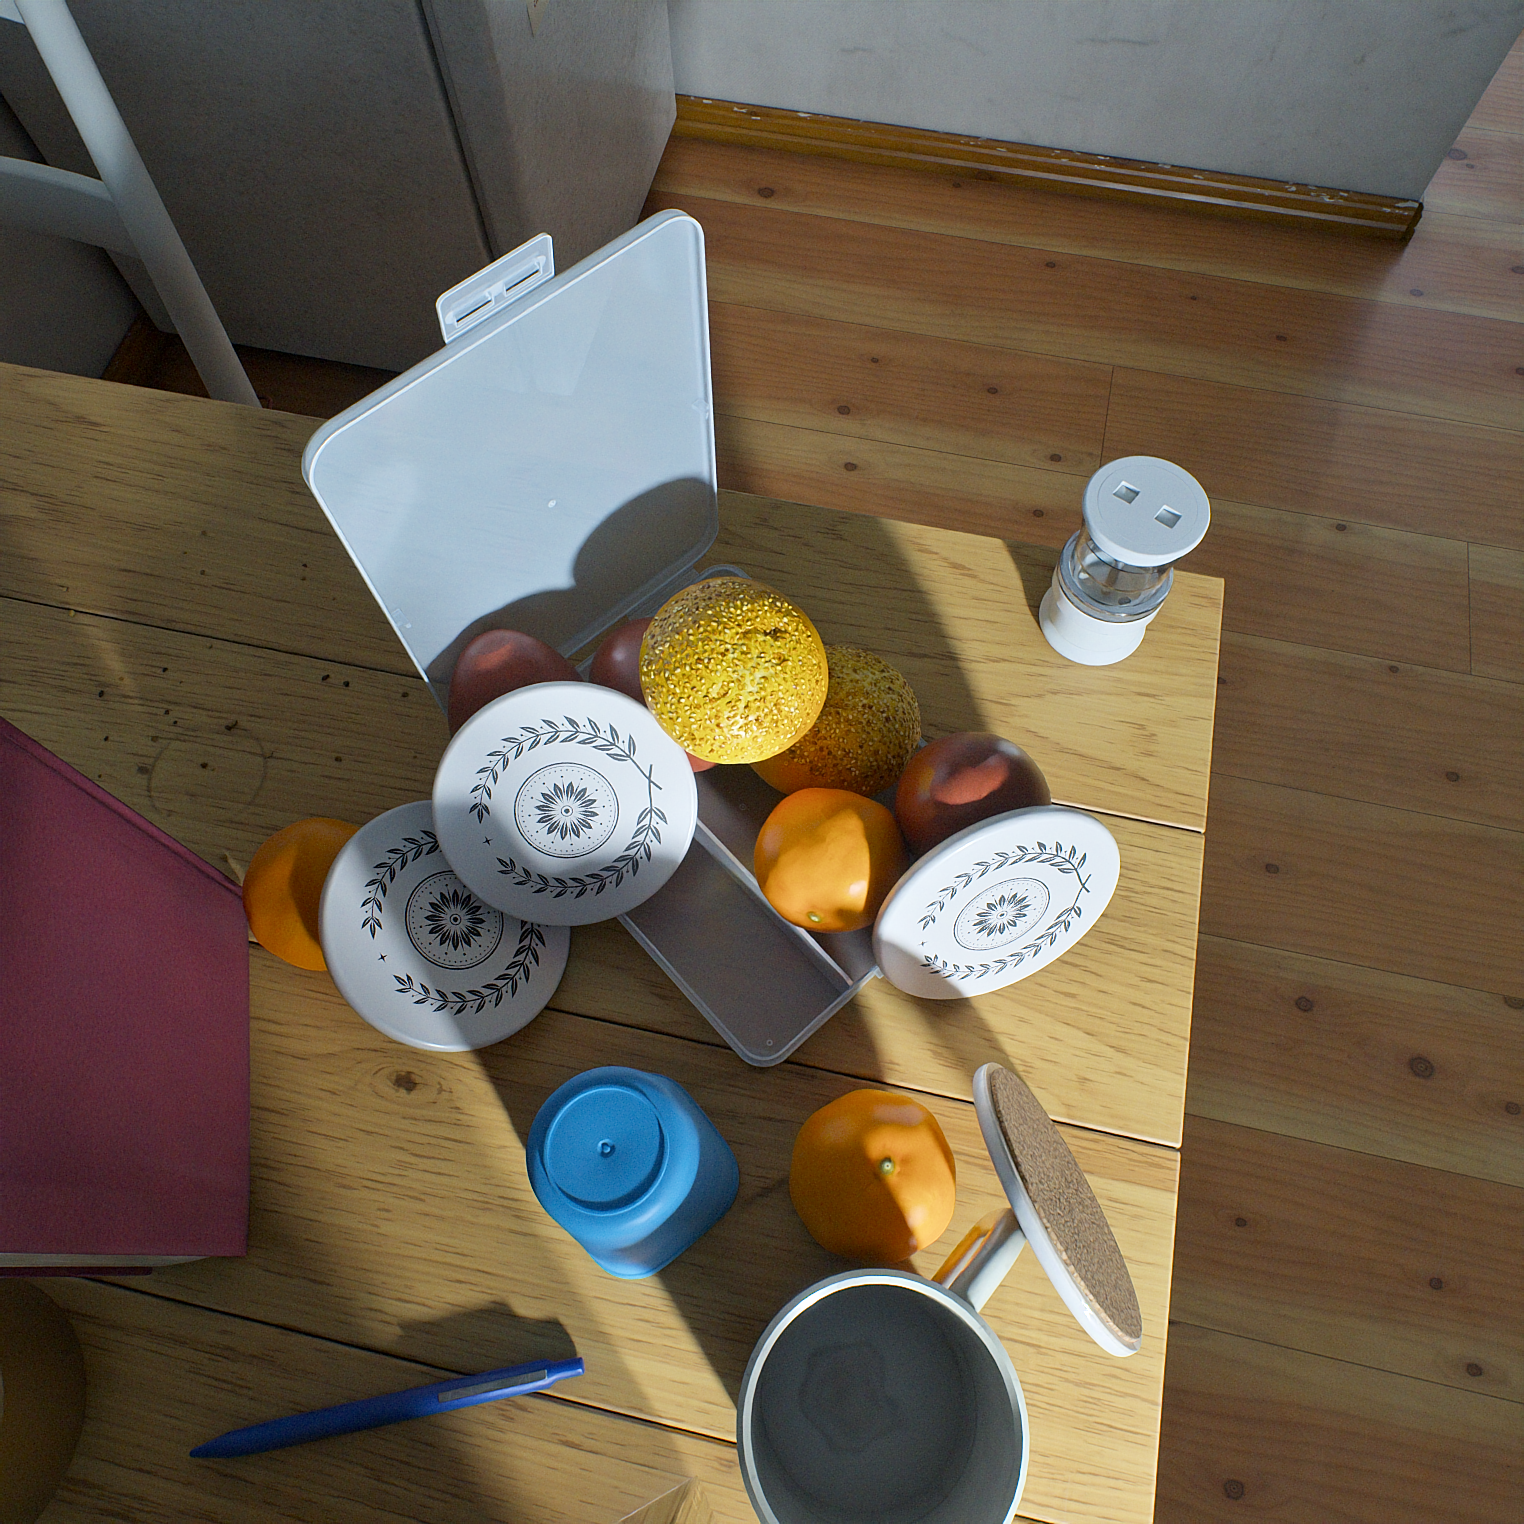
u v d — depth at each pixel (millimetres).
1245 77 1486
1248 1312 1086
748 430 1506
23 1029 313
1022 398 1525
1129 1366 411
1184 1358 1071
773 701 415
